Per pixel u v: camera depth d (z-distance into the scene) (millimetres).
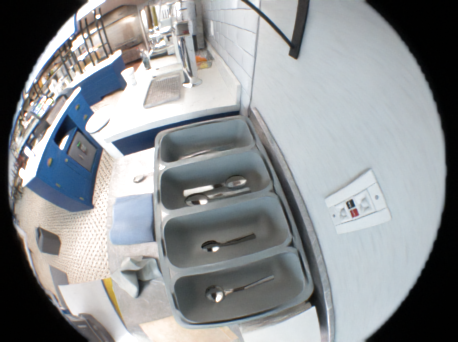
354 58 93
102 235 1106
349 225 162
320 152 219
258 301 229
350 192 159
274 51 247
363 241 136
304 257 241
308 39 146
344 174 173
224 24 471
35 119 1364
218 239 349
